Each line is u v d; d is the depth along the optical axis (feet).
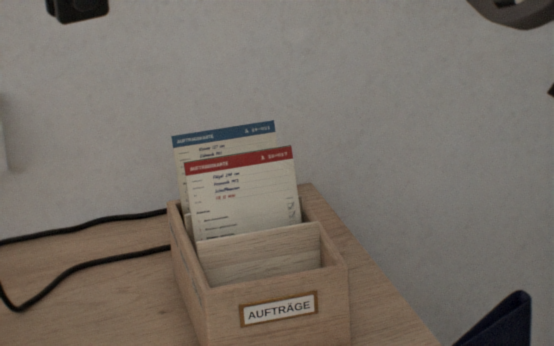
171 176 4.795
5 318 4.196
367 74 4.870
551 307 5.581
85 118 4.604
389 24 4.815
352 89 4.876
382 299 4.163
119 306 4.222
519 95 5.108
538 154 5.246
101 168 4.698
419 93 4.969
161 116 4.688
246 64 4.707
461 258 5.336
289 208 4.107
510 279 5.455
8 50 4.423
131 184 4.759
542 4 0.871
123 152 4.699
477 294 5.434
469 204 5.241
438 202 5.193
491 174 5.216
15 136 4.552
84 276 4.414
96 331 4.093
